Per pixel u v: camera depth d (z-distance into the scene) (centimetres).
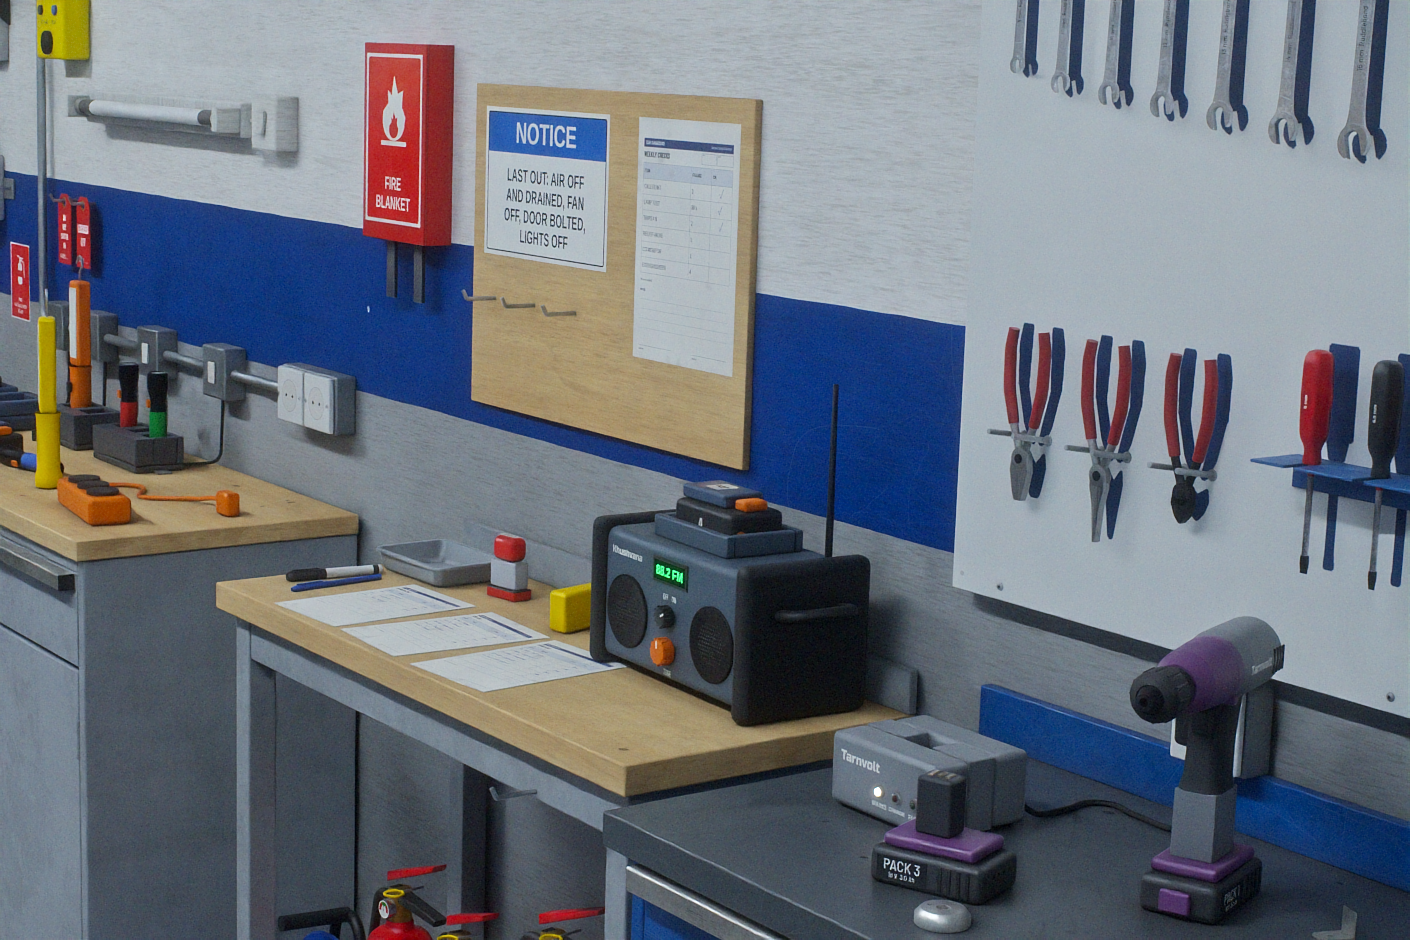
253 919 326.0
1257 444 223.4
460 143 340.1
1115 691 244.9
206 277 410.3
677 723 261.5
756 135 284.3
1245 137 221.8
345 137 367.1
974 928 202.7
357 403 370.2
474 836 345.3
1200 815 206.8
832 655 265.1
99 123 442.4
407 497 359.8
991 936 201.0
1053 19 240.5
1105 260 237.2
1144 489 235.3
